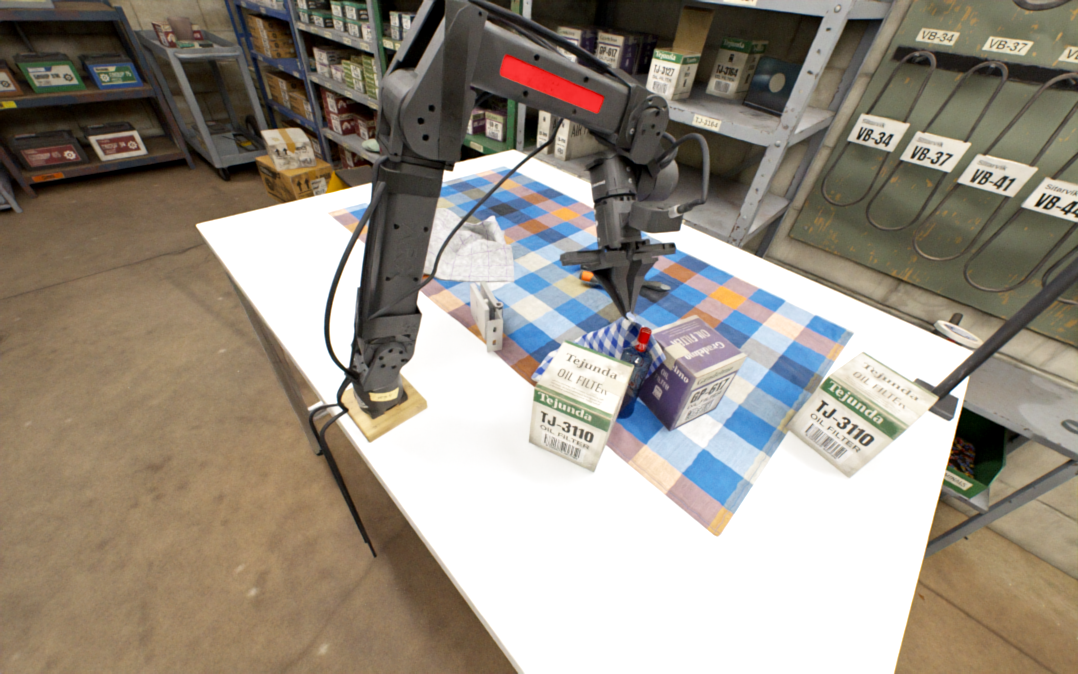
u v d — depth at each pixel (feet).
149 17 9.608
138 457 4.686
